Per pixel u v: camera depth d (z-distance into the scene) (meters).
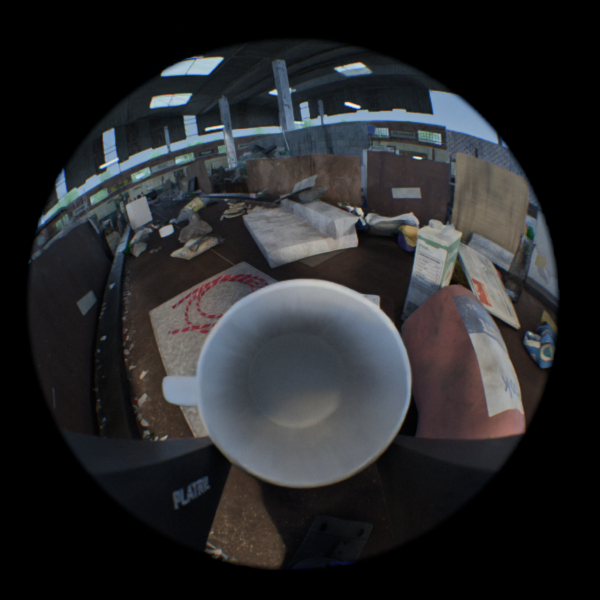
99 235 3.104
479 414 0.102
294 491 0.197
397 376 0.077
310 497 0.188
